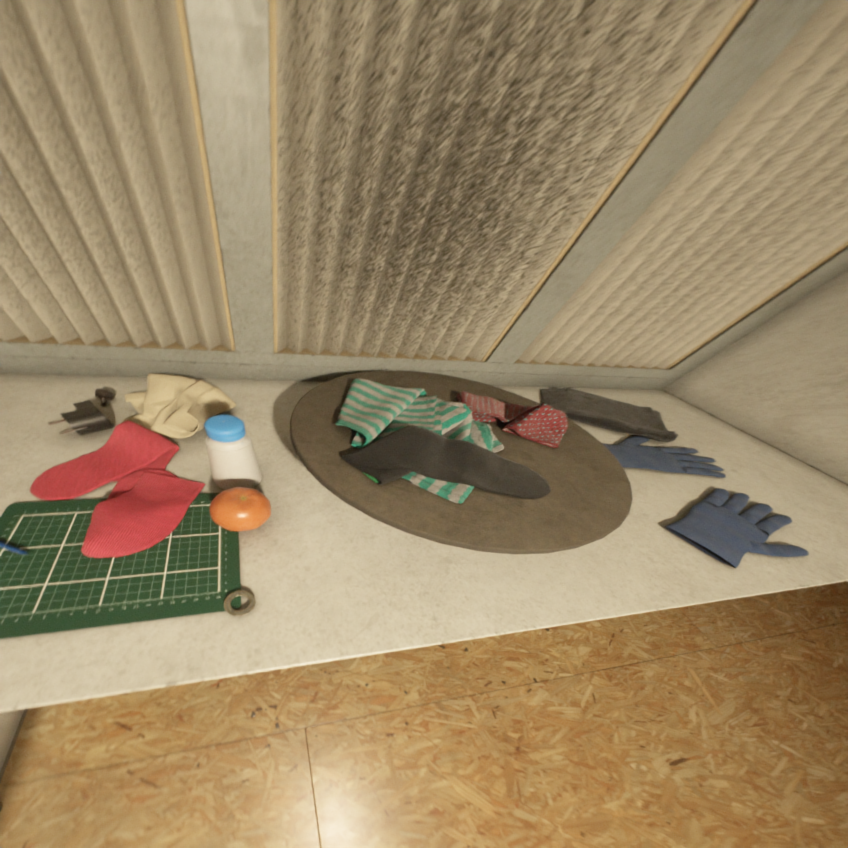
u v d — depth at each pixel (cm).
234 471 30.6
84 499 30.8
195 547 28.3
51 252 35.8
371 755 74.4
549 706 86.0
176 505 30.5
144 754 70.3
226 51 23.3
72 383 46.0
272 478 36.2
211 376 51.2
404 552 30.7
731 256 45.5
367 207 33.9
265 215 32.7
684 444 53.1
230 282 38.3
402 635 24.9
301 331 47.2
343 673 86.3
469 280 43.0
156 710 76.1
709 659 100.7
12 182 30.4
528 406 42.4
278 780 69.6
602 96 28.6
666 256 43.1
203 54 23.3
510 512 27.7
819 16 26.6
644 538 35.8
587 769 77.0
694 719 87.6
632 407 58.5
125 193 32.2
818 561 36.2
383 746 75.9
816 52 28.6
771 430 56.0
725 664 100.0
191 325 45.7
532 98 28.2
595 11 25.1
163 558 27.2
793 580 33.7
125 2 21.6
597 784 75.1
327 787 69.7
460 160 32.3
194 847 61.5
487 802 70.7
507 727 81.4
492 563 30.9
